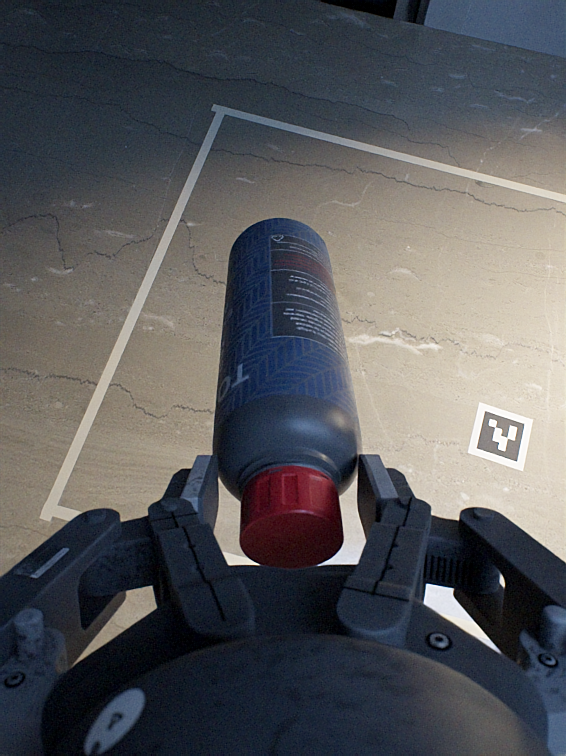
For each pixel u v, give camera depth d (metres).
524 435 0.650
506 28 0.935
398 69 0.834
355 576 0.112
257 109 0.798
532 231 0.746
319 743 0.051
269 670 0.060
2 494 0.606
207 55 0.829
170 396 0.650
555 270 0.727
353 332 0.686
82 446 0.627
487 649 0.101
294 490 0.173
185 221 0.731
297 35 0.849
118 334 0.674
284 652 0.063
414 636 0.104
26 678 0.102
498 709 0.064
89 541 0.134
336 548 0.180
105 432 0.633
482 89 0.826
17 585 0.117
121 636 0.104
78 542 0.134
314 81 0.820
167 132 0.779
